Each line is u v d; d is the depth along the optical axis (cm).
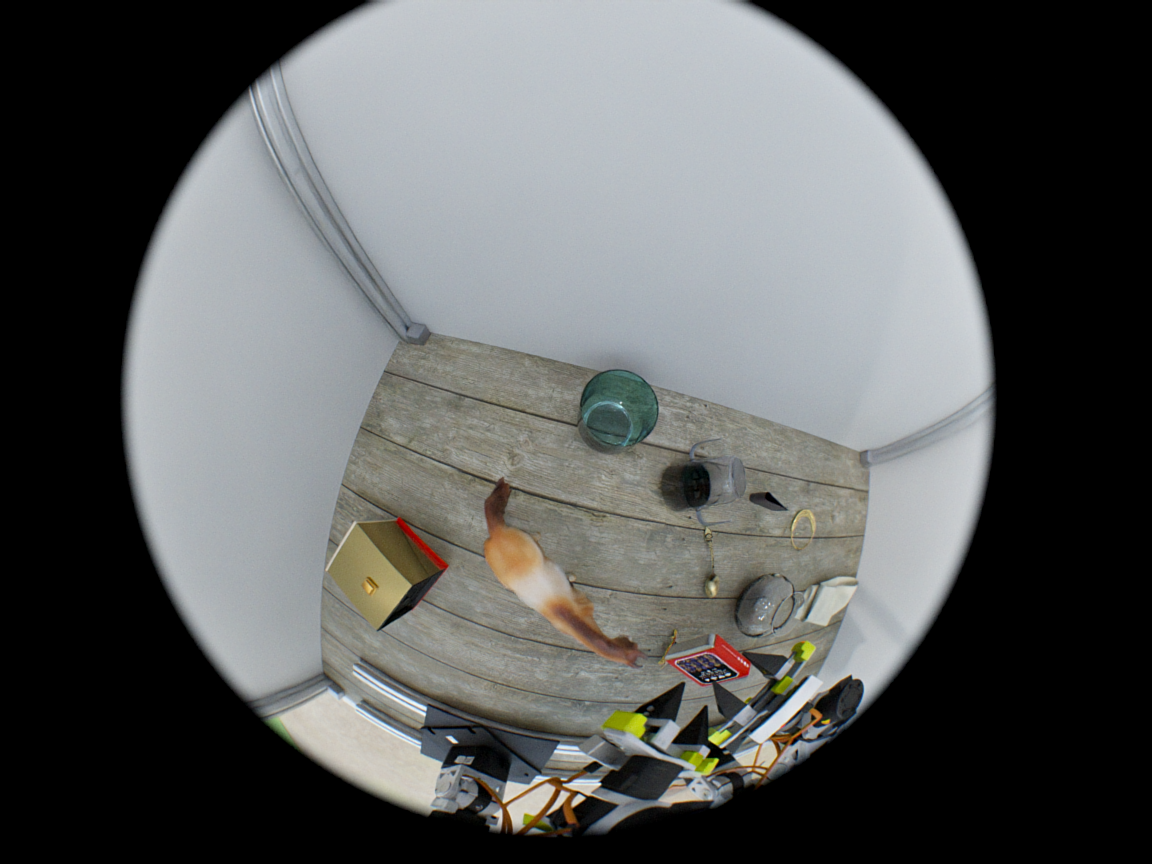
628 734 8.1
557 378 40.2
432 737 14.0
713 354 28.4
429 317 38.6
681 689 13.4
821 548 28.5
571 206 17.2
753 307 19.9
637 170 13.1
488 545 22.0
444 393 39.3
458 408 38.5
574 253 21.7
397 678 21.8
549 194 16.6
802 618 23.4
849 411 25.7
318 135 9.0
